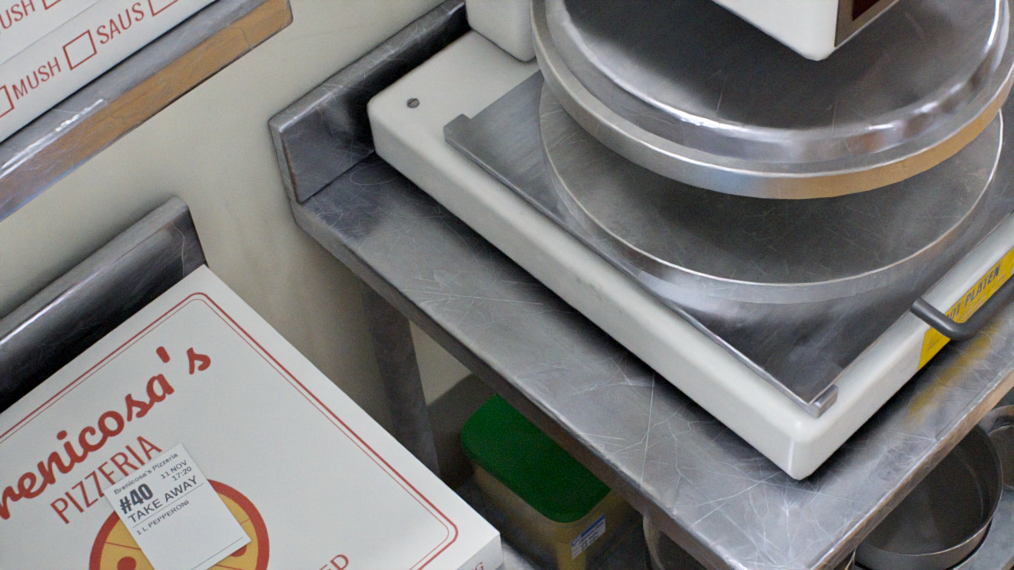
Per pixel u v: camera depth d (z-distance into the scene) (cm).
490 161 135.9
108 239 136.0
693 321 124.4
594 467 132.0
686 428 131.1
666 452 129.8
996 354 133.6
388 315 160.3
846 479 127.1
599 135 119.6
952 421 129.8
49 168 77.9
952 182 128.5
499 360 136.5
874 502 125.7
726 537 124.6
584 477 178.3
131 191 134.9
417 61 149.4
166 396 128.2
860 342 122.0
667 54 118.2
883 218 126.6
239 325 132.3
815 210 127.5
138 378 129.5
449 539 118.7
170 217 134.3
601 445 130.6
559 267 134.2
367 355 174.6
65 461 124.8
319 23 140.3
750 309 124.6
